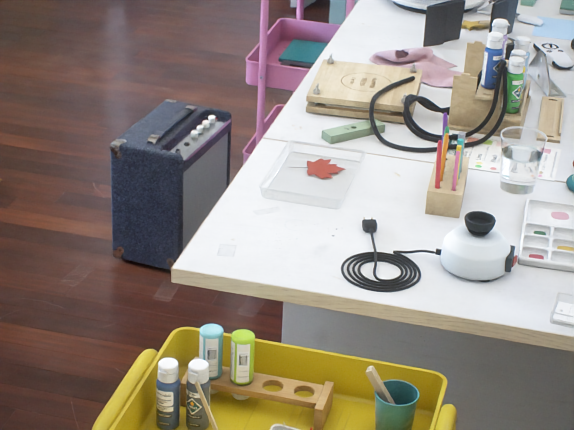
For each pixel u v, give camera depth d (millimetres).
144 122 3616
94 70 4946
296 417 1846
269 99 4766
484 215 1948
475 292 1904
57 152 4286
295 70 3682
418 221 2095
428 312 1851
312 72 2658
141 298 3495
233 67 5037
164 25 5430
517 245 2037
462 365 2508
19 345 3270
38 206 3941
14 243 3732
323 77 2534
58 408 3044
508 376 2493
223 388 1842
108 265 3643
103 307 3446
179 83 4867
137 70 4966
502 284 1927
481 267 1912
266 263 1953
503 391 2511
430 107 2460
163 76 4922
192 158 3505
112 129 4468
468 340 2480
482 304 1874
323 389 1842
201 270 1926
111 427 1695
